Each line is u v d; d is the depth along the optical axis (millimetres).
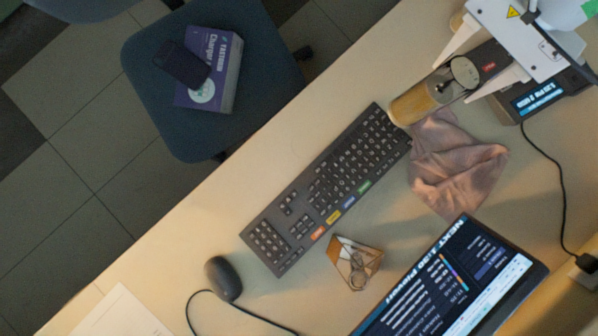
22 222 1647
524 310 877
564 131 919
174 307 903
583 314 589
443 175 903
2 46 1682
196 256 908
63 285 1635
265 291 904
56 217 1647
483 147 897
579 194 912
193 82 1047
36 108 1669
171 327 901
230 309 903
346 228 910
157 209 1648
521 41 449
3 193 1653
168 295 905
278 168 917
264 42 1177
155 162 1657
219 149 1180
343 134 909
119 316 902
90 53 1679
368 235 909
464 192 904
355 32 1679
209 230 911
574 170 914
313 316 901
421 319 611
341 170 896
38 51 1680
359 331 762
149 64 1176
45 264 1639
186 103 1060
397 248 908
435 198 911
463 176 891
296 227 894
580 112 920
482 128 920
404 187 914
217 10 1183
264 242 890
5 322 1629
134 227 1645
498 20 454
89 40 1681
